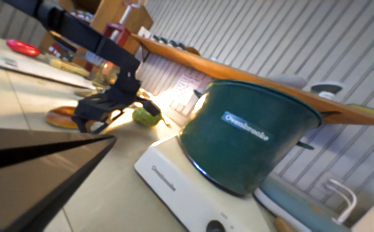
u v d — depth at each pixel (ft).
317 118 0.476
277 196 0.932
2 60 0.854
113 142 0.185
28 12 0.331
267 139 0.484
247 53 2.004
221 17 2.292
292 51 1.751
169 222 0.452
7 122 0.478
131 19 2.568
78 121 0.490
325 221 0.842
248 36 2.037
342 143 1.417
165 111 2.440
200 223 0.428
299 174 1.531
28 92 0.733
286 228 0.742
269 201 0.949
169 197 0.481
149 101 0.688
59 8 0.369
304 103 0.434
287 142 0.500
